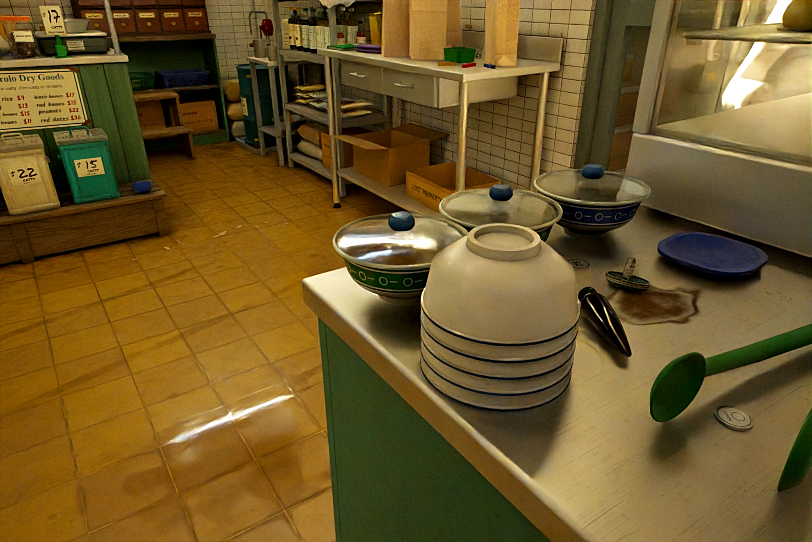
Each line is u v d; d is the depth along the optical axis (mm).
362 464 583
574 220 636
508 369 386
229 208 3341
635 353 462
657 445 371
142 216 2895
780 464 357
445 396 415
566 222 645
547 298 374
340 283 575
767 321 505
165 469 1536
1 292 2439
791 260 614
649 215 737
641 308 525
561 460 359
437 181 2903
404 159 2956
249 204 3401
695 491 338
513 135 2676
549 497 334
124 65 2878
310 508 1415
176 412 1740
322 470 1524
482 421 391
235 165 4149
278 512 1406
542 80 2353
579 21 2231
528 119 2573
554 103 2429
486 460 375
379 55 2654
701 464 357
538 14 2386
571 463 357
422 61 2431
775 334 487
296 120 4328
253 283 2490
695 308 525
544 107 2399
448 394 412
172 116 4498
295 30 3590
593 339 481
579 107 2338
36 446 1623
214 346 2055
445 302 391
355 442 584
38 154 2589
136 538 1349
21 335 2137
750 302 535
